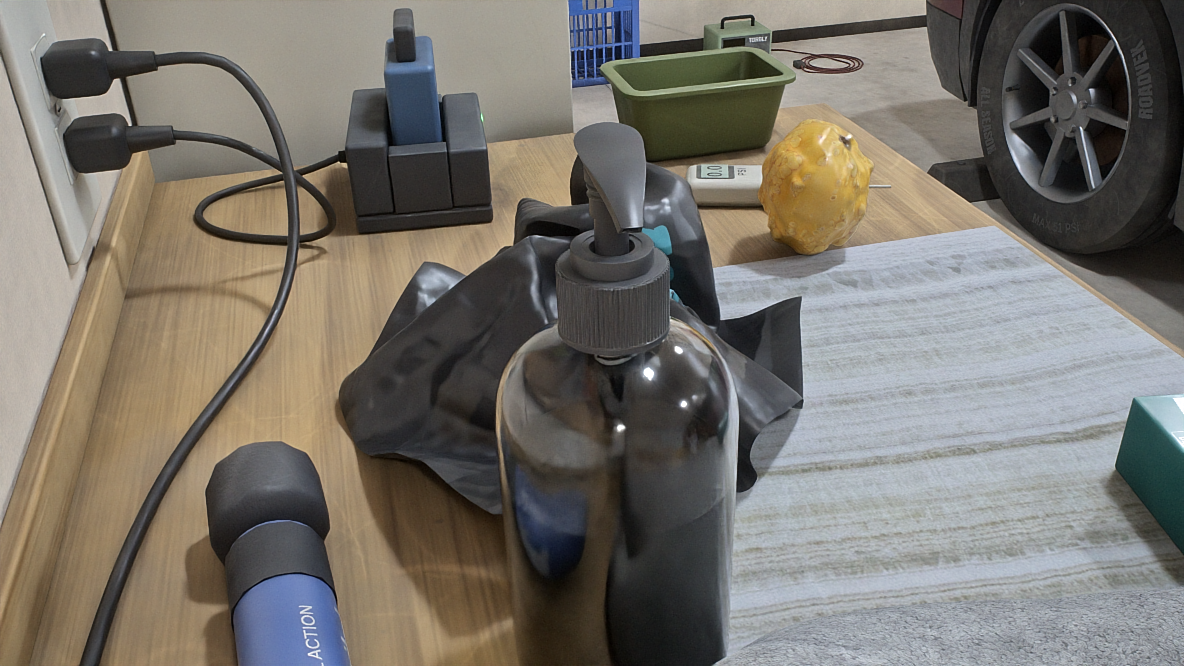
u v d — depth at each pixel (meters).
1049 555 0.386
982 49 2.784
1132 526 0.398
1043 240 2.595
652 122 0.716
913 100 3.576
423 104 0.636
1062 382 0.482
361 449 0.452
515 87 0.803
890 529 0.401
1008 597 0.368
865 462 0.436
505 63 0.792
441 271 0.555
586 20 3.938
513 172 0.732
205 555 0.405
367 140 0.629
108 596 0.379
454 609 0.376
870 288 0.565
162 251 0.640
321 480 0.443
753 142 0.748
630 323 0.269
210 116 0.756
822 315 0.542
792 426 0.459
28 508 0.386
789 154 0.564
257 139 0.772
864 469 0.432
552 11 0.782
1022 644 0.302
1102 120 2.354
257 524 0.372
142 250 0.642
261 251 0.636
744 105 0.727
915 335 0.522
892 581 0.377
